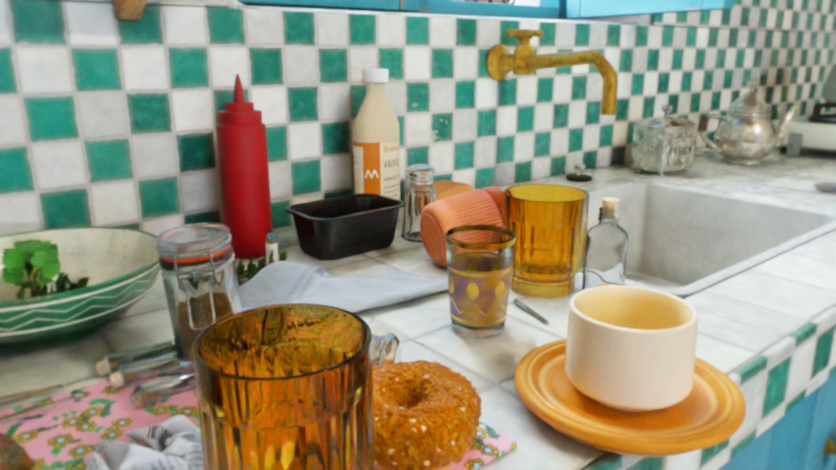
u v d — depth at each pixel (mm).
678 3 1174
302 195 893
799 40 1823
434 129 1022
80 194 713
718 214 1071
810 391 597
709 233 1087
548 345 494
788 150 1487
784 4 1717
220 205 820
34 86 664
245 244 742
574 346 418
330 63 879
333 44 876
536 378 451
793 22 1774
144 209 760
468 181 1095
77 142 700
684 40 1438
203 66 770
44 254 545
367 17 902
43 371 487
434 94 1008
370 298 600
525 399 419
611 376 397
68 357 509
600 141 1313
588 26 1214
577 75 1223
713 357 510
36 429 407
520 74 1030
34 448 388
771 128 1326
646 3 1239
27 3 646
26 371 487
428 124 1012
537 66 1008
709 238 1088
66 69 679
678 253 1134
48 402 438
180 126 767
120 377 452
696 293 648
